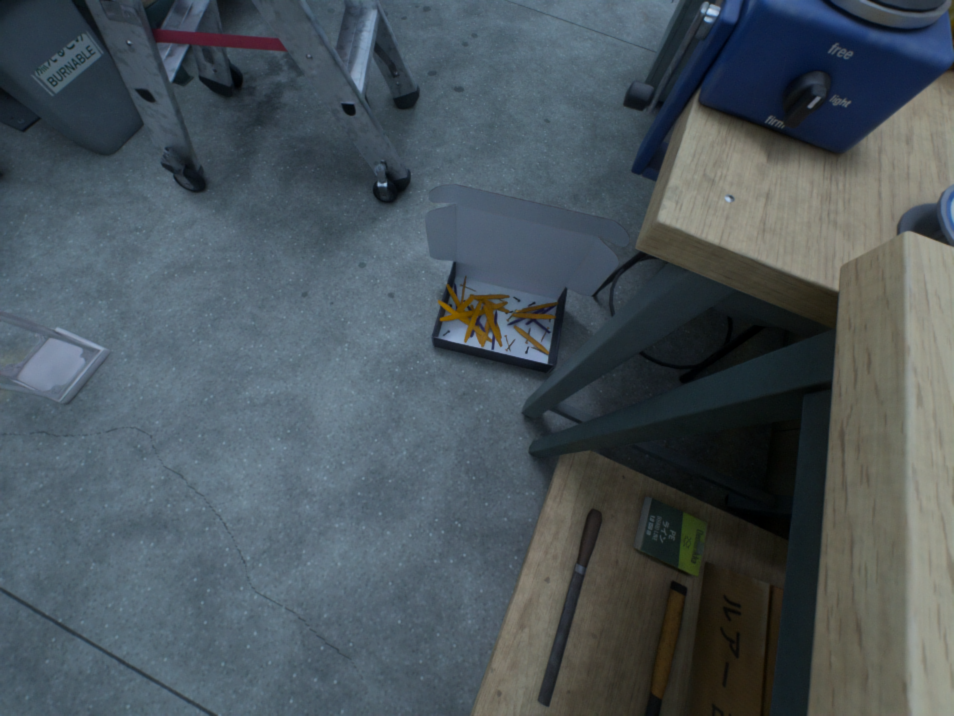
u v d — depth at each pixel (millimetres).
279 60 1308
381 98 1272
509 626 586
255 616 731
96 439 828
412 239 1072
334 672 707
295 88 1263
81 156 1104
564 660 574
